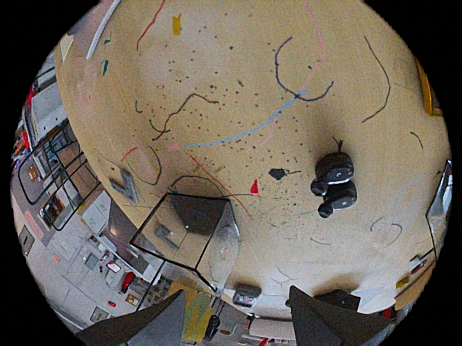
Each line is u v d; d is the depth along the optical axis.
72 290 2.640
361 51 0.055
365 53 0.054
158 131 0.142
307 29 0.061
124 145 0.171
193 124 0.128
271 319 0.587
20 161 1.467
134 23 0.076
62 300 1.991
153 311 0.060
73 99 0.152
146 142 0.156
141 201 0.235
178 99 0.117
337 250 0.167
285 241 0.182
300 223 0.157
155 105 0.126
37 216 2.242
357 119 0.084
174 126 0.134
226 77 0.098
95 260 3.920
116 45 0.092
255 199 0.156
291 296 0.087
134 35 0.085
